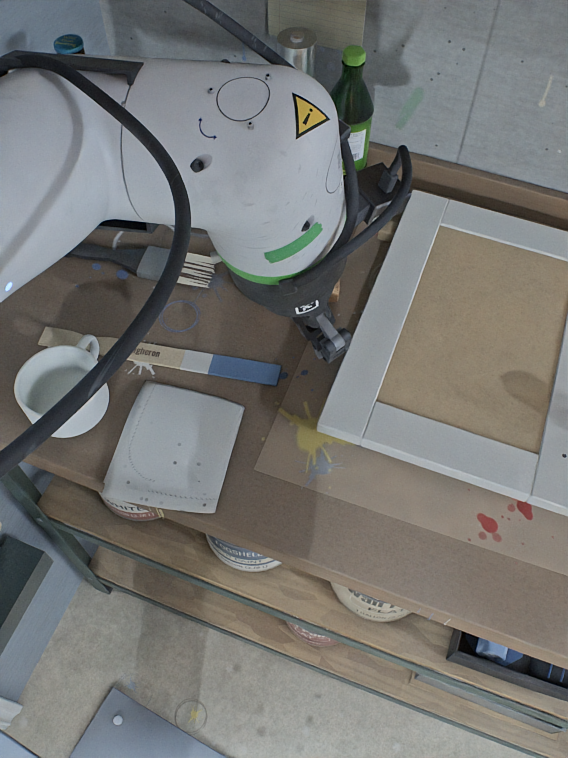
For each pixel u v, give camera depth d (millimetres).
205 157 390
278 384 817
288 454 767
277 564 1096
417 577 694
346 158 457
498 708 1274
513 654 1025
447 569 698
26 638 1390
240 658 1493
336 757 1388
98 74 401
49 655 1491
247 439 777
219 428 771
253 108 378
